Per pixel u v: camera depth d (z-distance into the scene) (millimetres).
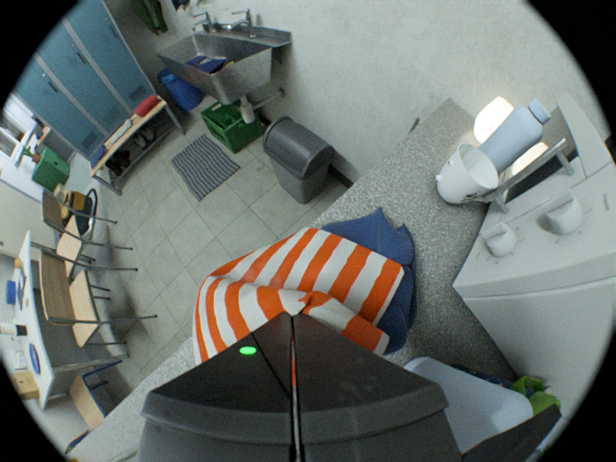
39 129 1115
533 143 148
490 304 176
